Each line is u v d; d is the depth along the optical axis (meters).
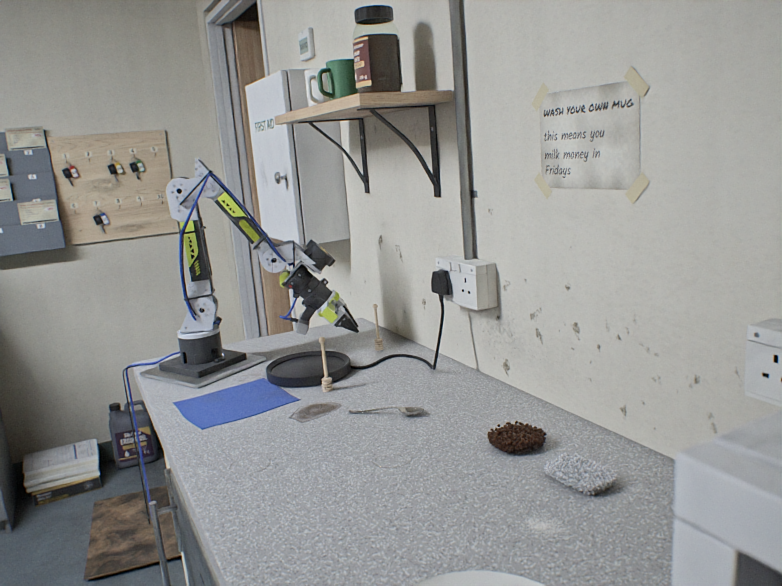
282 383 1.354
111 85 2.968
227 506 0.903
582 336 1.071
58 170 2.909
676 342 0.902
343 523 0.840
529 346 1.203
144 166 3.069
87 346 3.093
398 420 1.147
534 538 0.776
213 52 2.968
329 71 1.454
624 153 0.929
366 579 0.725
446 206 1.380
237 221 1.435
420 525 0.822
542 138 1.078
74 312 3.045
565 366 1.122
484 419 1.123
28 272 2.933
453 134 1.311
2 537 2.577
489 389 1.257
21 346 2.965
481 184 1.254
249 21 3.197
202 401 1.310
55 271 2.982
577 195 1.028
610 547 0.746
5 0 2.732
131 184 3.056
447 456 1.000
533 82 1.075
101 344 3.120
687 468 0.388
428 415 1.158
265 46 2.272
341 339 1.672
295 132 1.748
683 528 0.398
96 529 2.583
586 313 1.054
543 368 1.177
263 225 2.085
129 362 3.191
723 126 0.785
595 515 0.812
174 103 3.102
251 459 1.041
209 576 0.878
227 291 3.355
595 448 0.986
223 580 0.756
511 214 1.187
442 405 1.198
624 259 0.963
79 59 2.893
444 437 1.066
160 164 3.100
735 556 0.367
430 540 0.789
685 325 0.884
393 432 1.100
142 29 2.989
